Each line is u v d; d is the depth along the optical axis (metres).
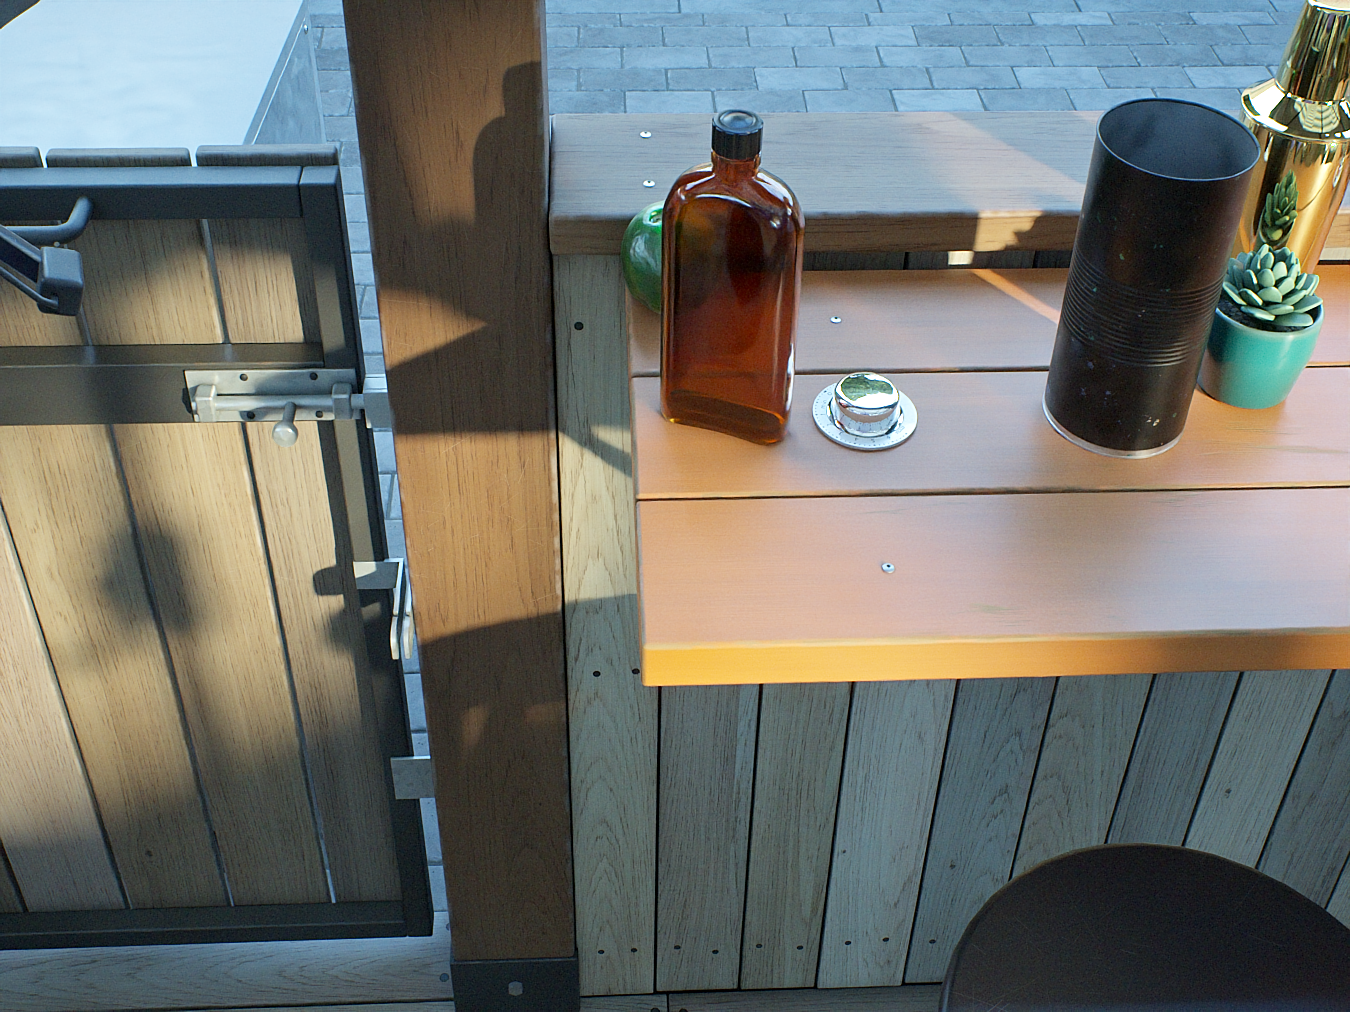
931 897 1.759
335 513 1.474
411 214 1.184
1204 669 0.965
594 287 1.245
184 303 1.325
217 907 1.823
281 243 1.295
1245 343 1.069
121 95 1.622
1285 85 1.077
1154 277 0.979
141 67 1.669
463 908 1.710
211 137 1.562
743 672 0.946
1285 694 1.581
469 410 1.299
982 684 1.549
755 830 1.672
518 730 1.540
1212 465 1.062
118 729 1.638
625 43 3.701
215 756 1.671
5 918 1.807
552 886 1.694
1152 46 3.746
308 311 1.336
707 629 0.940
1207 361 1.101
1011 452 1.068
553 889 1.697
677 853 1.689
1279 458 1.069
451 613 1.439
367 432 1.381
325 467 1.440
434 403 1.293
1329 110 1.069
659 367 1.131
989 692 1.557
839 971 1.837
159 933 1.804
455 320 1.244
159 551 1.492
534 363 1.274
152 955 1.881
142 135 1.562
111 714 1.624
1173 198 0.945
